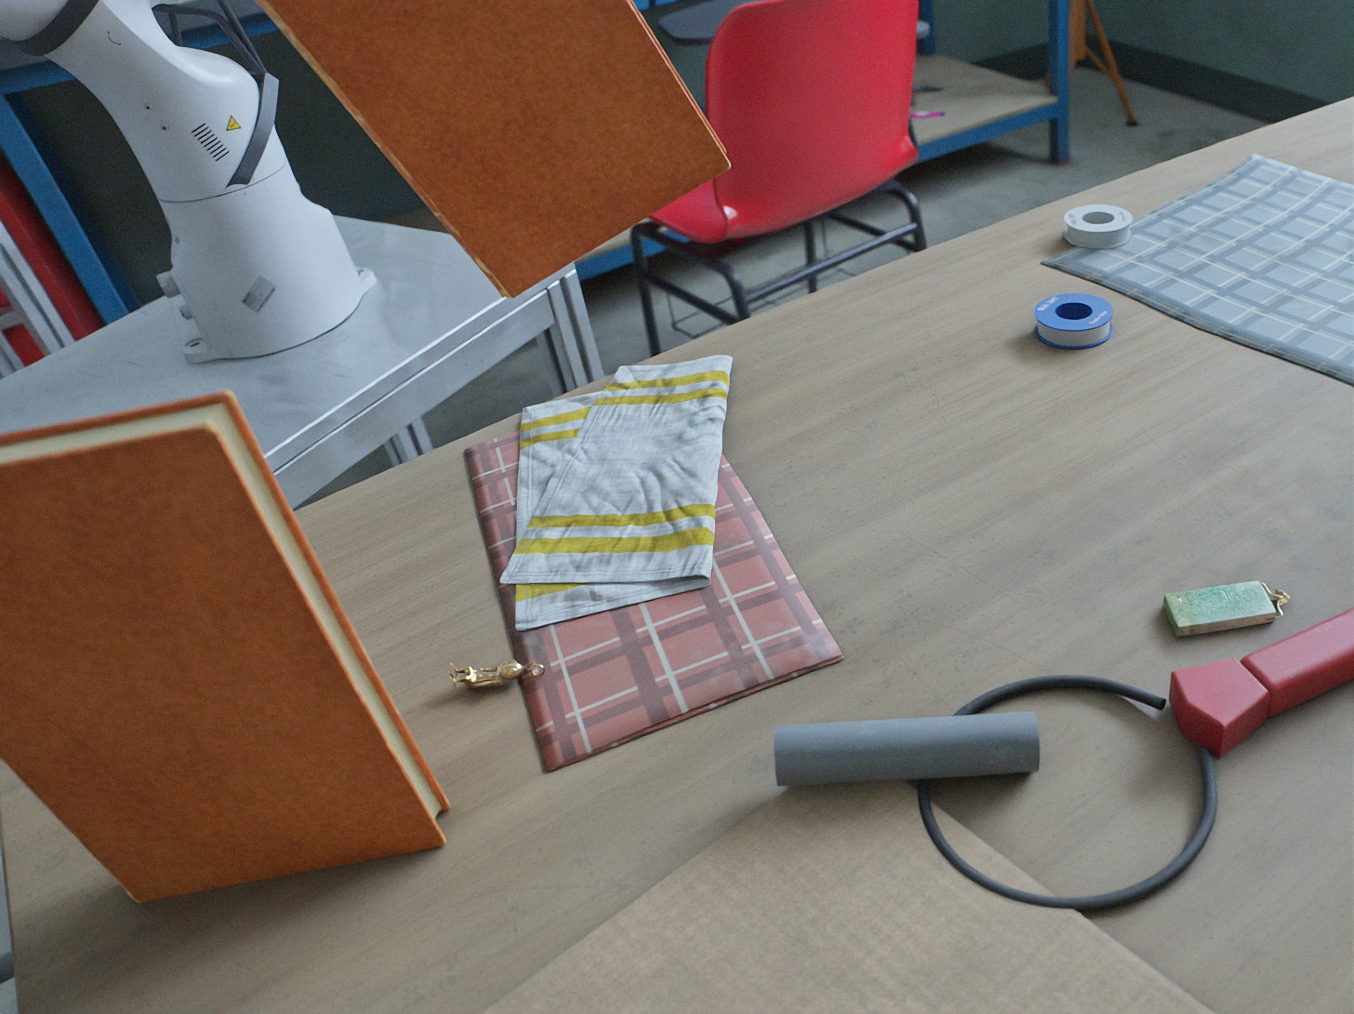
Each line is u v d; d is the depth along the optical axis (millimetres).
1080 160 3196
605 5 525
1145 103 3562
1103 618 569
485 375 2442
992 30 3579
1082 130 3387
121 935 446
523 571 612
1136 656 547
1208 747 497
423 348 929
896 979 419
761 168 1750
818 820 477
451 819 489
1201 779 489
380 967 433
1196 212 930
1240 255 865
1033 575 596
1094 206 909
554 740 520
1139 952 427
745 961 427
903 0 1745
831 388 746
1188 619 554
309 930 446
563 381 1123
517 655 566
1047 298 794
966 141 2923
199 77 816
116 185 2289
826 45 1656
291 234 923
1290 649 515
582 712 533
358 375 901
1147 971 416
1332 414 696
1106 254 875
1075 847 466
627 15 531
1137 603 576
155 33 783
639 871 466
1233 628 558
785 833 473
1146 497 641
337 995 423
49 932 448
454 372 967
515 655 568
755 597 588
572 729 525
